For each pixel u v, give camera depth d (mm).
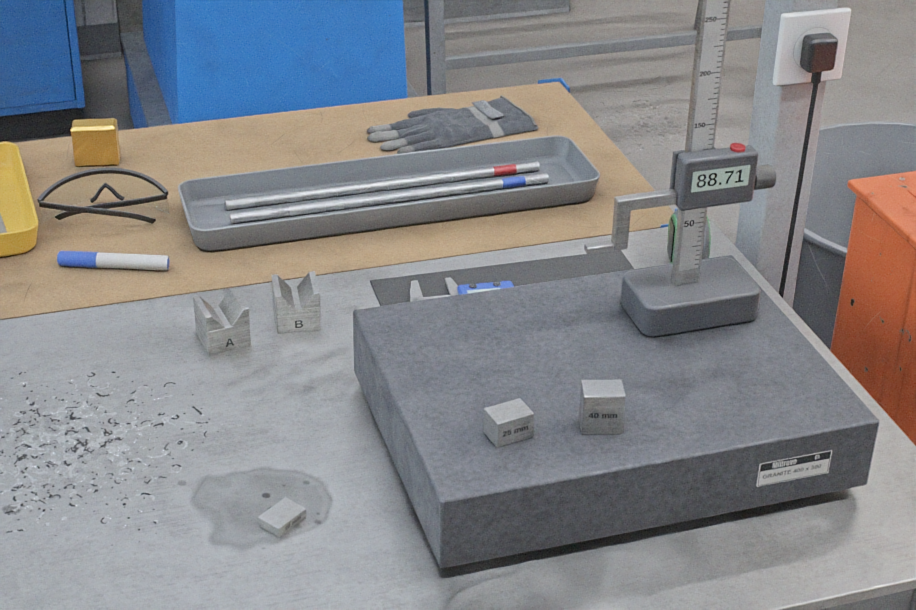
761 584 1290
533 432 1323
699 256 1458
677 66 4382
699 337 1454
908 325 1732
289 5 3322
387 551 1318
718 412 1353
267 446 1439
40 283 1715
